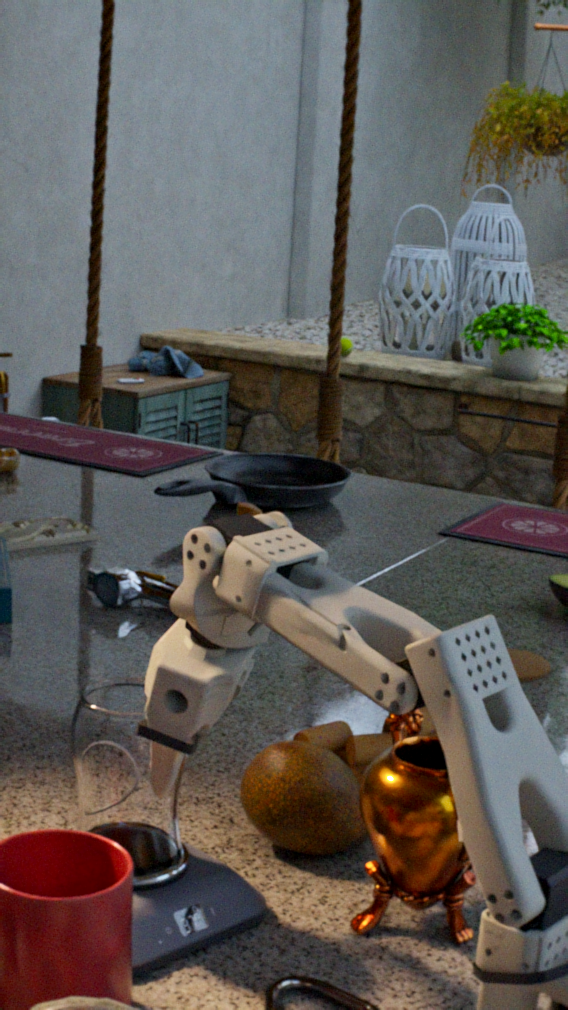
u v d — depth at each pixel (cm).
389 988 81.4
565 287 782.2
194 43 526.0
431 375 474.1
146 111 507.6
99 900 71.5
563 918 66.7
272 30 573.0
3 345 461.7
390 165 689.2
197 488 182.7
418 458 485.5
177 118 525.4
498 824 64.5
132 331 524.4
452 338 539.7
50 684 126.1
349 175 232.5
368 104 658.5
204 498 196.6
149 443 228.2
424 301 509.7
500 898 64.6
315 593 73.4
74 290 489.8
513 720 68.1
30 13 441.9
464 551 177.7
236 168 567.6
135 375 495.4
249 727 119.6
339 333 238.3
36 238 466.7
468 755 65.5
